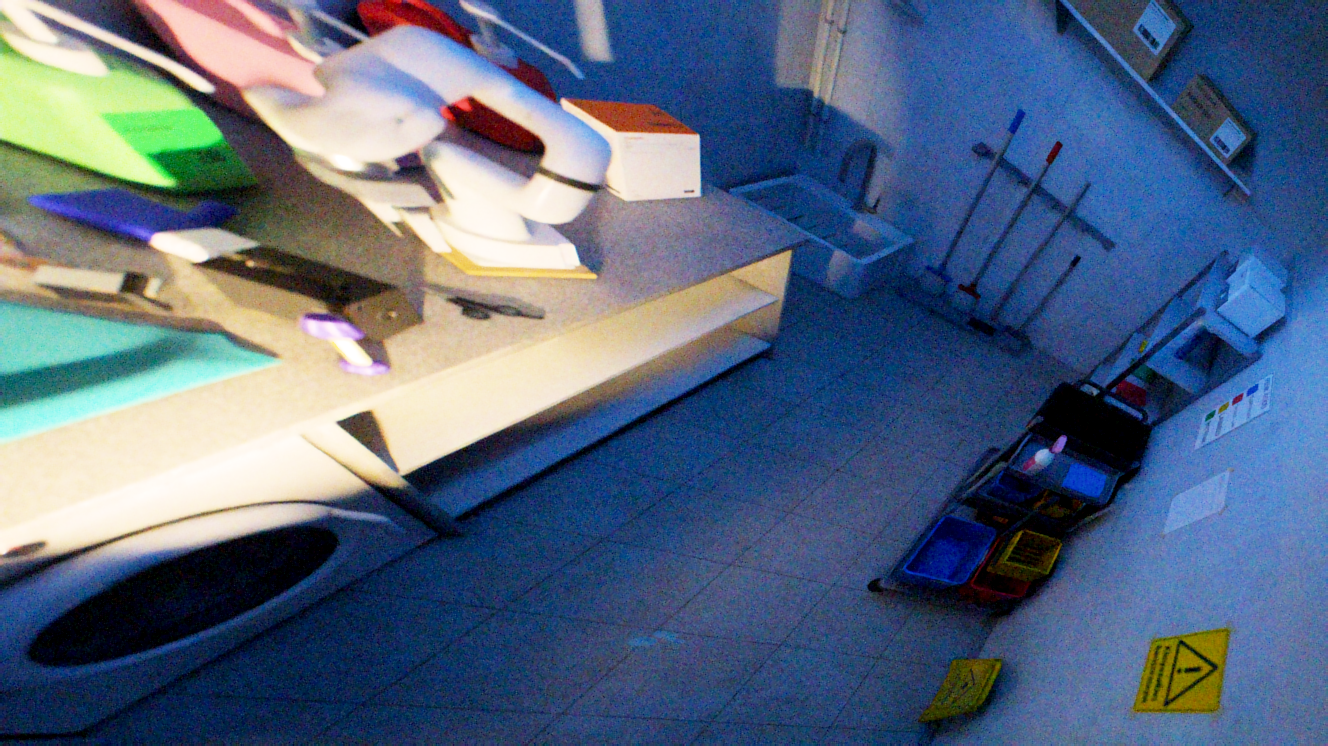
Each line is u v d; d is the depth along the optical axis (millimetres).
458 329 889
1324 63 1761
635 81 1378
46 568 672
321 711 1021
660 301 1430
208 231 734
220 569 896
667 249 1194
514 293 964
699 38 1434
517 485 1338
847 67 1840
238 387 711
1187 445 1804
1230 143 1836
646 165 1147
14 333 618
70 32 711
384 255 871
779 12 1578
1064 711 1200
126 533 714
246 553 909
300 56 775
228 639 962
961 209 2317
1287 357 1656
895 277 2608
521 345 940
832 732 1556
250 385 718
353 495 952
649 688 1341
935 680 1824
